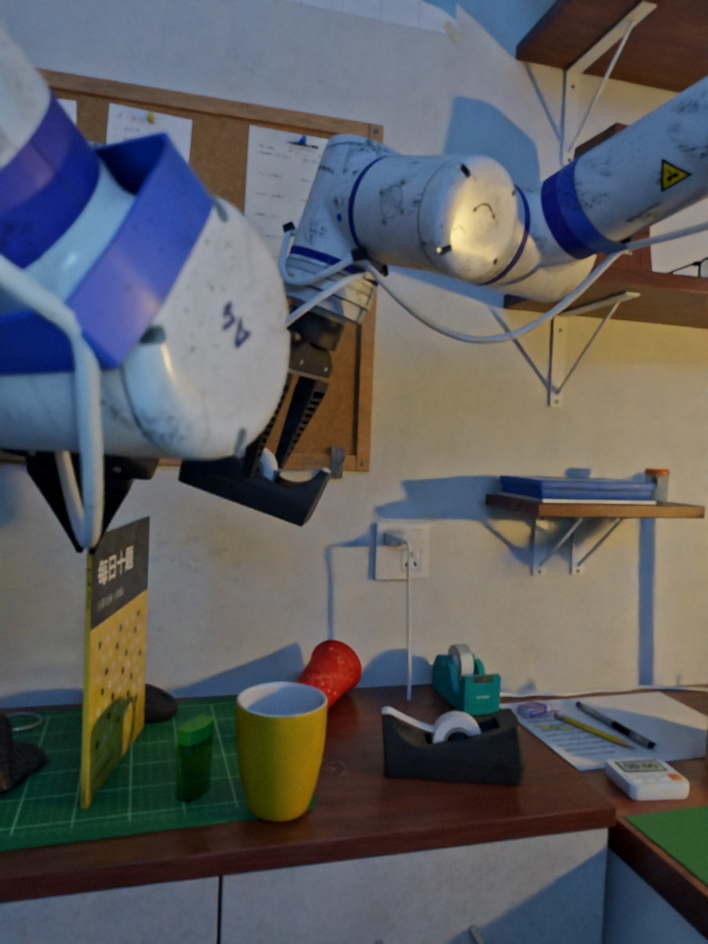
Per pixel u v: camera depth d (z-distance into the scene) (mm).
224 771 726
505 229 590
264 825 633
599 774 822
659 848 673
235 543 963
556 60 1033
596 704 1044
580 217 602
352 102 976
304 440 969
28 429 262
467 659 958
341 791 700
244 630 972
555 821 674
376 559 1009
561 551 1098
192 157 912
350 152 656
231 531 961
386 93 988
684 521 1157
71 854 578
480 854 659
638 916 701
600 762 850
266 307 274
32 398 244
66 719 841
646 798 764
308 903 616
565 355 1083
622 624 1134
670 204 565
